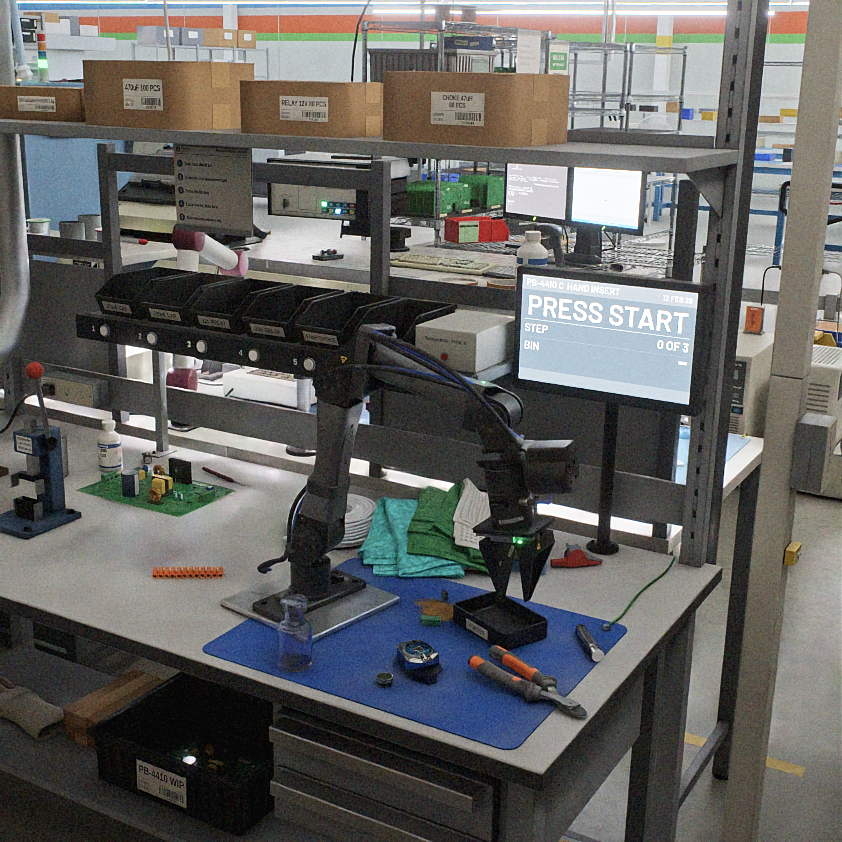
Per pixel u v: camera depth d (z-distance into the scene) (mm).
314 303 2204
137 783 2393
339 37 22996
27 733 2635
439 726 1559
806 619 3958
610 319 1987
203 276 2489
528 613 1838
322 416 1776
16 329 2718
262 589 1936
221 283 2382
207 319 2276
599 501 2137
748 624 2121
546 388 2078
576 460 1680
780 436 2013
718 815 2895
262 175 2487
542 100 1879
